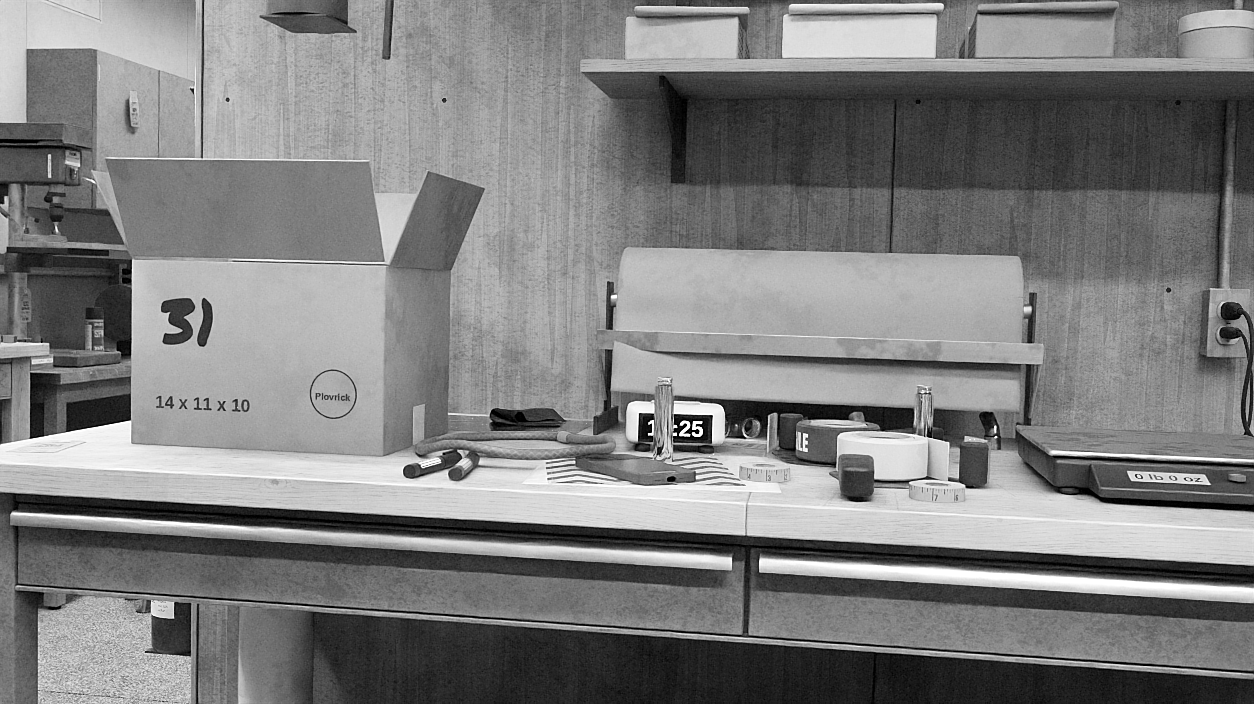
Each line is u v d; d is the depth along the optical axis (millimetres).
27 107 4828
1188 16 1759
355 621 2235
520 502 1385
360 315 1612
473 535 1431
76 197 4813
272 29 2207
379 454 1617
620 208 2122
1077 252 2007
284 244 1610
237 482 1438
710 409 1730
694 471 1468
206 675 2287
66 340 5135
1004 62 1749
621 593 1414
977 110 2021
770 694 2121
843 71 1785
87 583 1521
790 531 1338
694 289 1889
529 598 1432
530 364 2161
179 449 1632
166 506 1499
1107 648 1332
